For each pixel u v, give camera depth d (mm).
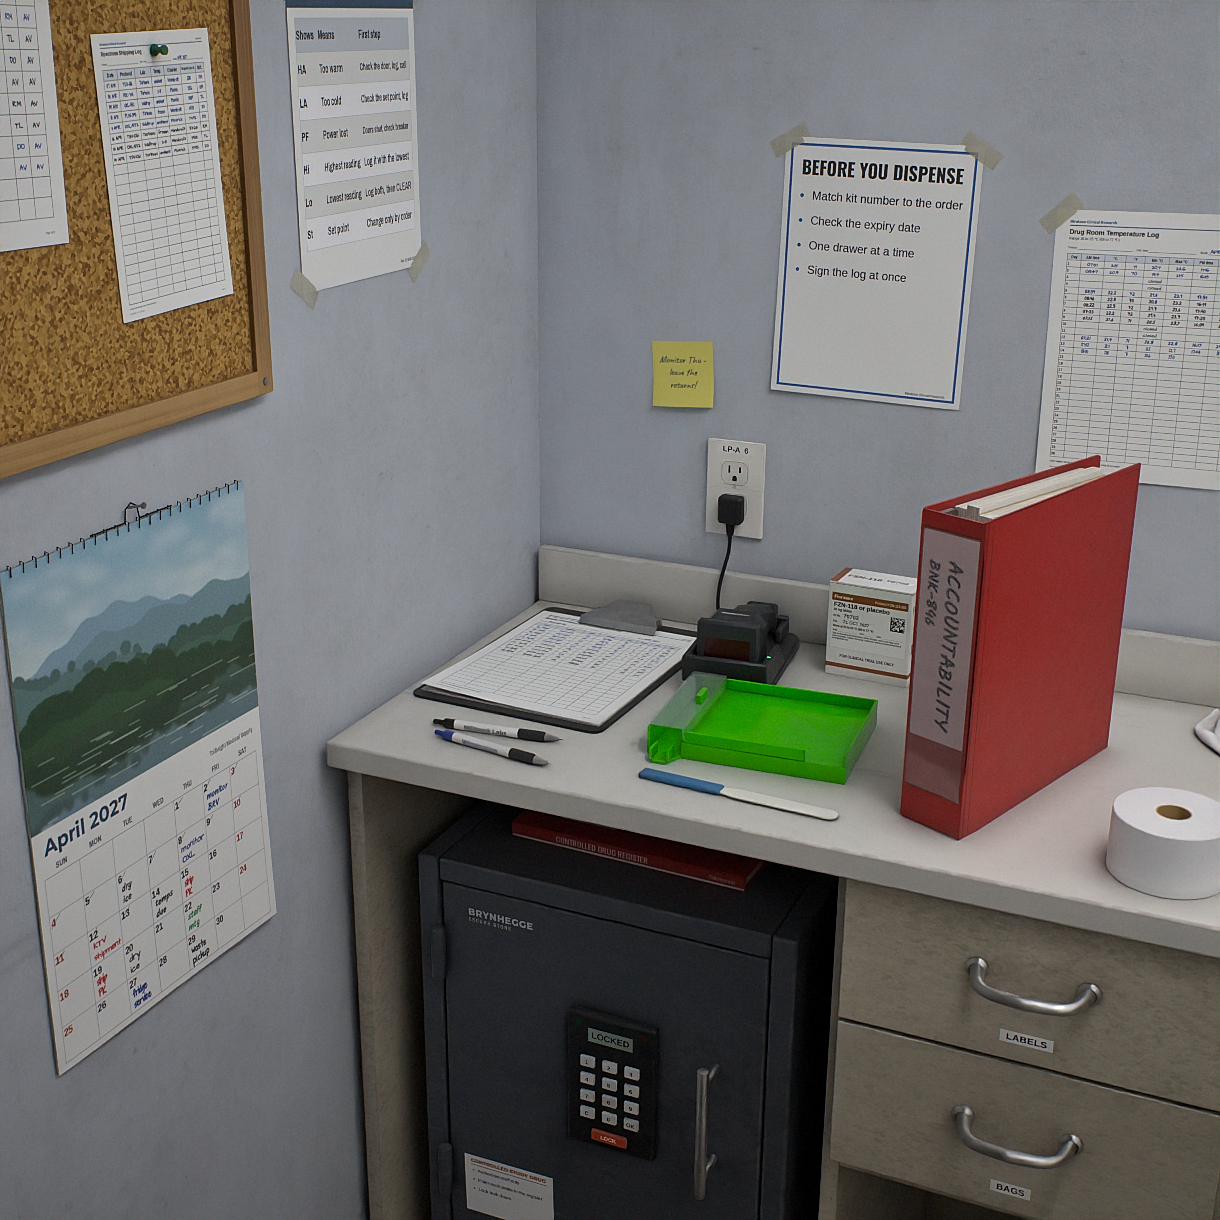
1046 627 1488
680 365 1917
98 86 1233
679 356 1914
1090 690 1591
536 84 1886
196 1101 1559
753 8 1757
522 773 1589
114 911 1400
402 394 1716
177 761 1450
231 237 1405
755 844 1480
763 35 1761
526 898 1686
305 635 1614
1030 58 1656
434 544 1824
